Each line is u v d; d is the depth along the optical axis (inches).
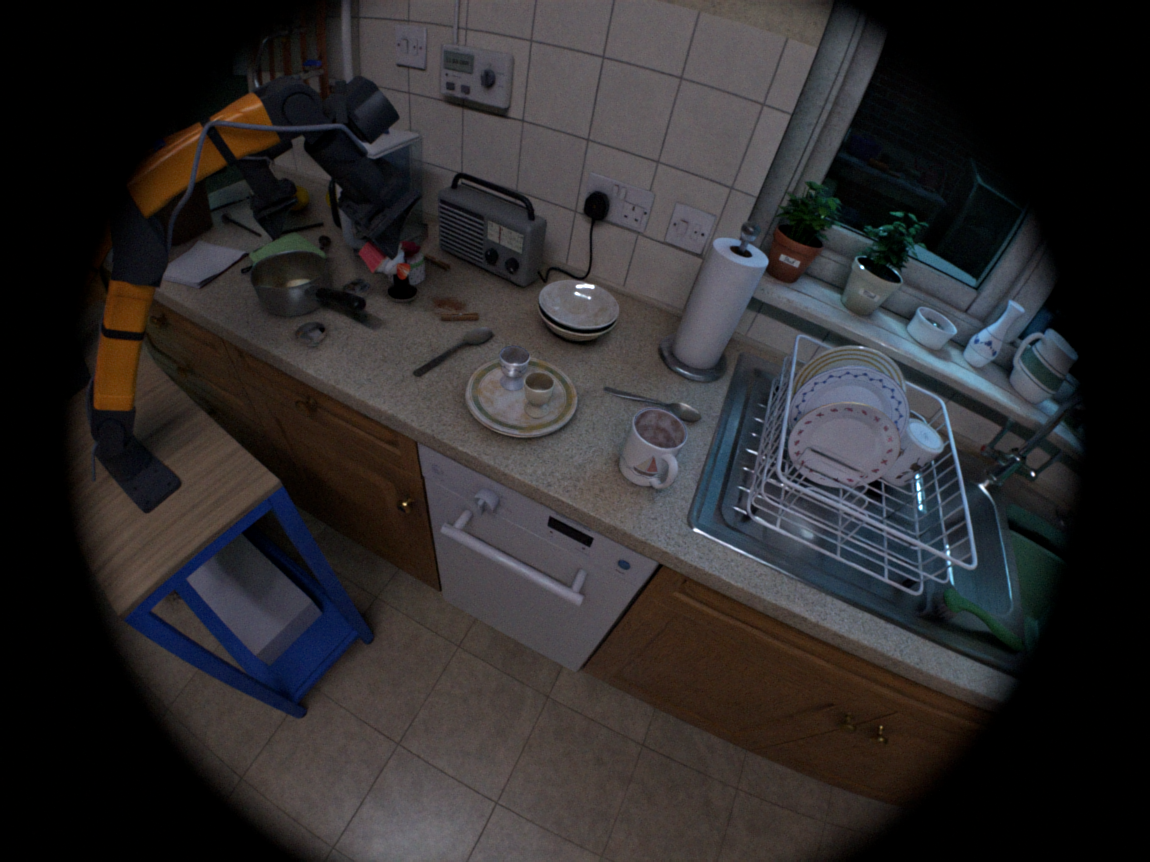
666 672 37.46
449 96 35.28
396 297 34.05
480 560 37.87
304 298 30.71
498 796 42.16
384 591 54.10
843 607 23.39
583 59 29.67
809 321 33.61
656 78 28.74
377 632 50.79
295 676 41.10
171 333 37.04
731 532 25.39
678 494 26.67
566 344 34.38
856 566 24.27
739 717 37.93
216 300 31.23
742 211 32.30
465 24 30.79
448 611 53.96
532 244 35.48
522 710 48.13
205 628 46.69
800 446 27.27
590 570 30.63
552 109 32.94
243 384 36.34
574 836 40.74
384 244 26.01
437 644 51.21
